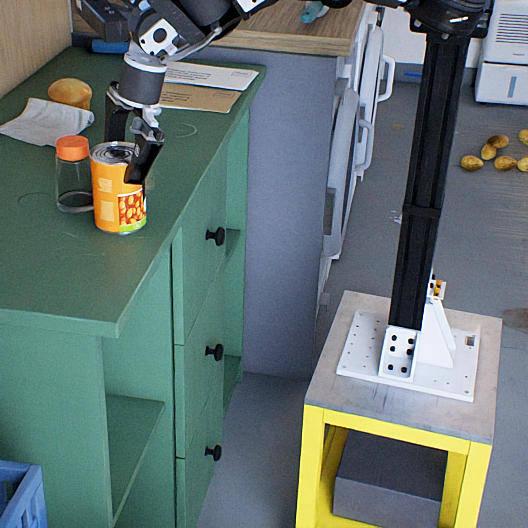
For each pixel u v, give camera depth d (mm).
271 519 1887
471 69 4279
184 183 1357
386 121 3908
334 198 2098
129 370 1486
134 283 1102
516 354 2430
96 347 1062
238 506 1916
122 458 1385
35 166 1391
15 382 1115
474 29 1234
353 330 1665
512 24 3899
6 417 1149
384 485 1640
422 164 1400
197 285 1497
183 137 1514
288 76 1891
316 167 1985
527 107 4099
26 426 1151
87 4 1067
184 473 1597
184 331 1441
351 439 1743
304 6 2052
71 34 1941
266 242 2110
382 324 1686
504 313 2604
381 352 1608
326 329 2501
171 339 1443
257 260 2140
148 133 1102
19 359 1095
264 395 2239
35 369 1098
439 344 1556
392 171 3451
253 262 2146
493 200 3253
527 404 2248
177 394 1506
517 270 2821
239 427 2132
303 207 2043
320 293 2464
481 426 1459
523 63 3982
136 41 1102
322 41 1852
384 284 2721
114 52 1878
